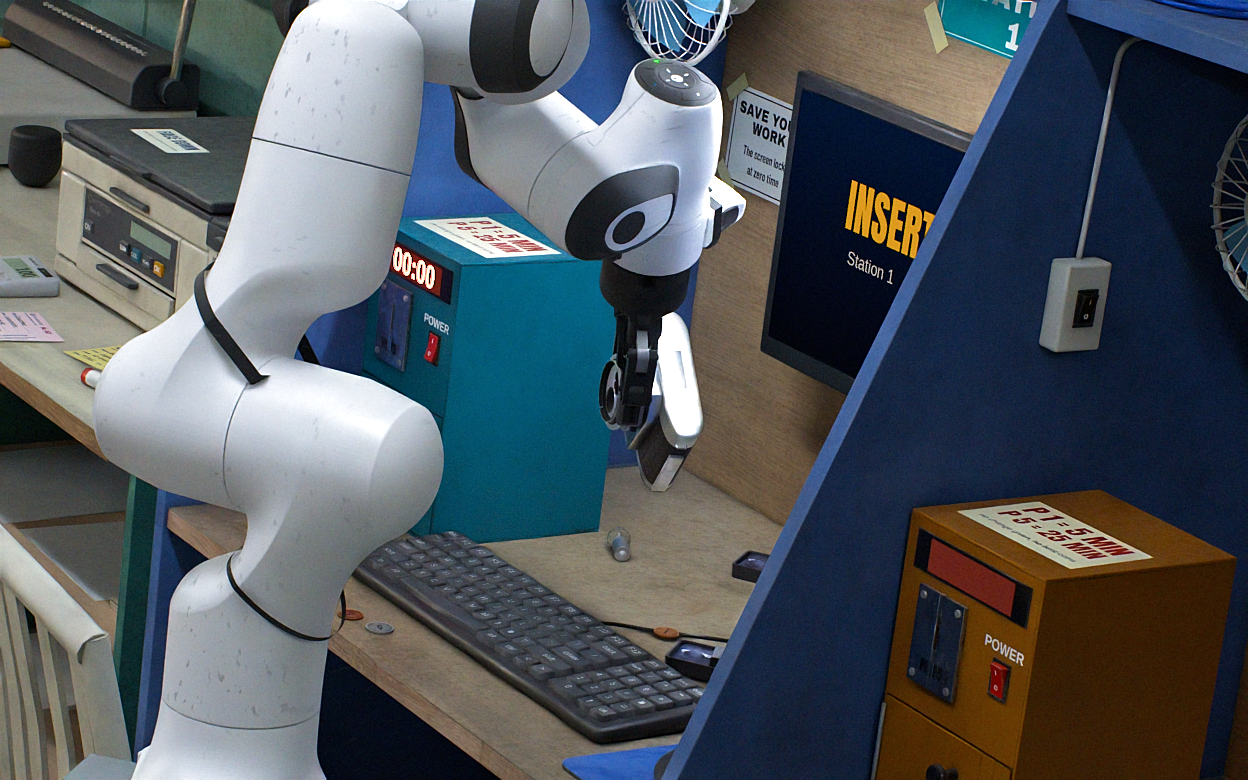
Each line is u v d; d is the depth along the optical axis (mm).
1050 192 2659
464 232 3312
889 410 2636
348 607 3106
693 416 3003
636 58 3446
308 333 3331
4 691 3046
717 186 2947
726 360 3535
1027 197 2647
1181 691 2662
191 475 2359
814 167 3246
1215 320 2800
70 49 4496
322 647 2409
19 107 4315
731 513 3491
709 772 2646
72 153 3796
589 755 2838
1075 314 2680
